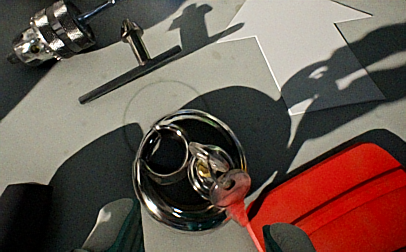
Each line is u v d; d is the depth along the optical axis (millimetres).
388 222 160
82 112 193
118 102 197
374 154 176
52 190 157
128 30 192
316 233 154
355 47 225
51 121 189
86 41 194
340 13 242
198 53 220
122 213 90
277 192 162
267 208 158
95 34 227
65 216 162
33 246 140
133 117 191
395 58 221
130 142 183
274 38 227
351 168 171
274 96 202
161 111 194
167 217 145
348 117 195
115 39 225
